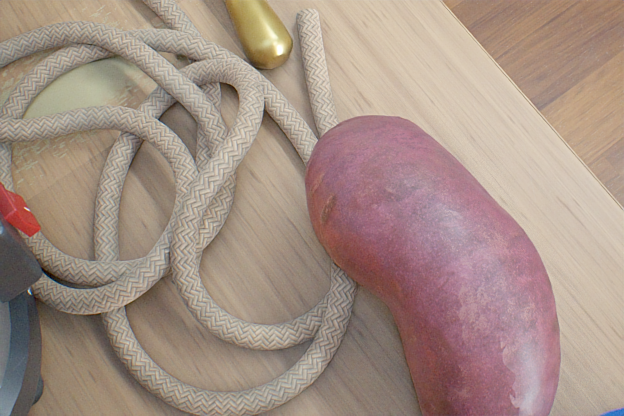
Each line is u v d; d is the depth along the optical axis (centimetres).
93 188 52.1
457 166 46.4
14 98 52.7
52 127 51.6
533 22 160.8
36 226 45.0
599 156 151.9
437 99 54.9
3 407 43.7
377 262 43.9
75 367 48.2
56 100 53.9
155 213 51.6
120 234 51.1
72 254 50.6
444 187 44.5
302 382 47.2
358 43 56.1
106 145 53.1
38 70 53.4
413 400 48.3
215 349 48.9
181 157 50.2
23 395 44.9
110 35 53.1
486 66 55.8
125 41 52.8
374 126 47.2
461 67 55.7
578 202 52.8
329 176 45.5
